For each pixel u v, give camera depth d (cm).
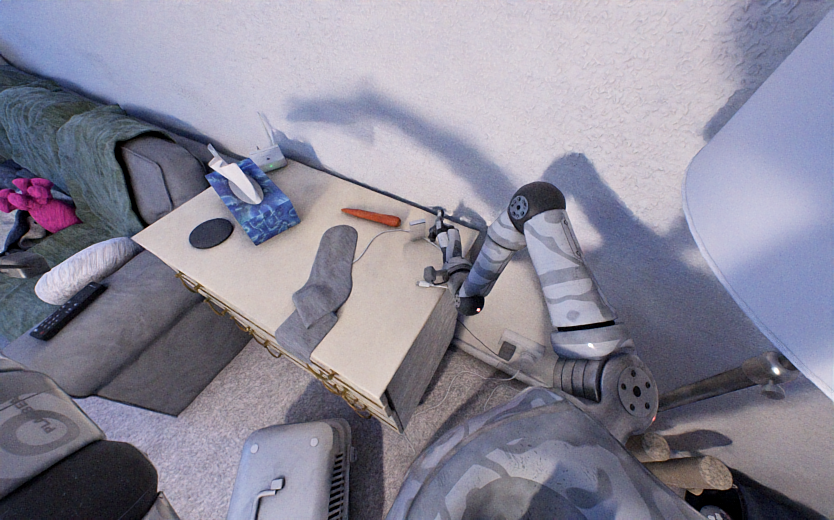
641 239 54.7
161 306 92.3
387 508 101.6
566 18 38.3
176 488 105.6
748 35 31.9
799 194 15.3
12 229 108.9
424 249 68.2
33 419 14.3
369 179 82.8
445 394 123.8
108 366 85.3
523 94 47.3
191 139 124.0
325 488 82.8
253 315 58.3
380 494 103.9
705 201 21.2
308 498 80.3
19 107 115.6
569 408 26.3
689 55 35.2
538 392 29.1
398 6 47.4
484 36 44.4
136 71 106.2
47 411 14.9
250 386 126.8
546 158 52.9
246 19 64.6
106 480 14.4
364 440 114.0
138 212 101.9
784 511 85.1
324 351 53.6
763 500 85.9
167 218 75.5
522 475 22.2
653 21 34.7
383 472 107.8
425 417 118.6
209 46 77.0
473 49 46.4
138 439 115.1
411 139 65.2
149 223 104.1
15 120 118.4
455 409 120.3
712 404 77.4
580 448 22.9
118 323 84.9
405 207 77.0
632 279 62.1
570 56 40.9
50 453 14.0
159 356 102.8
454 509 20.9
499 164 58.6
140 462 16.3
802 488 83.5
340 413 119.9
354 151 77.6
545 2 38.3
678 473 80.0
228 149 113.4
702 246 20.4
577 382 30.8
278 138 91.1
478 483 21.8
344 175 87.4
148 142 95.2
